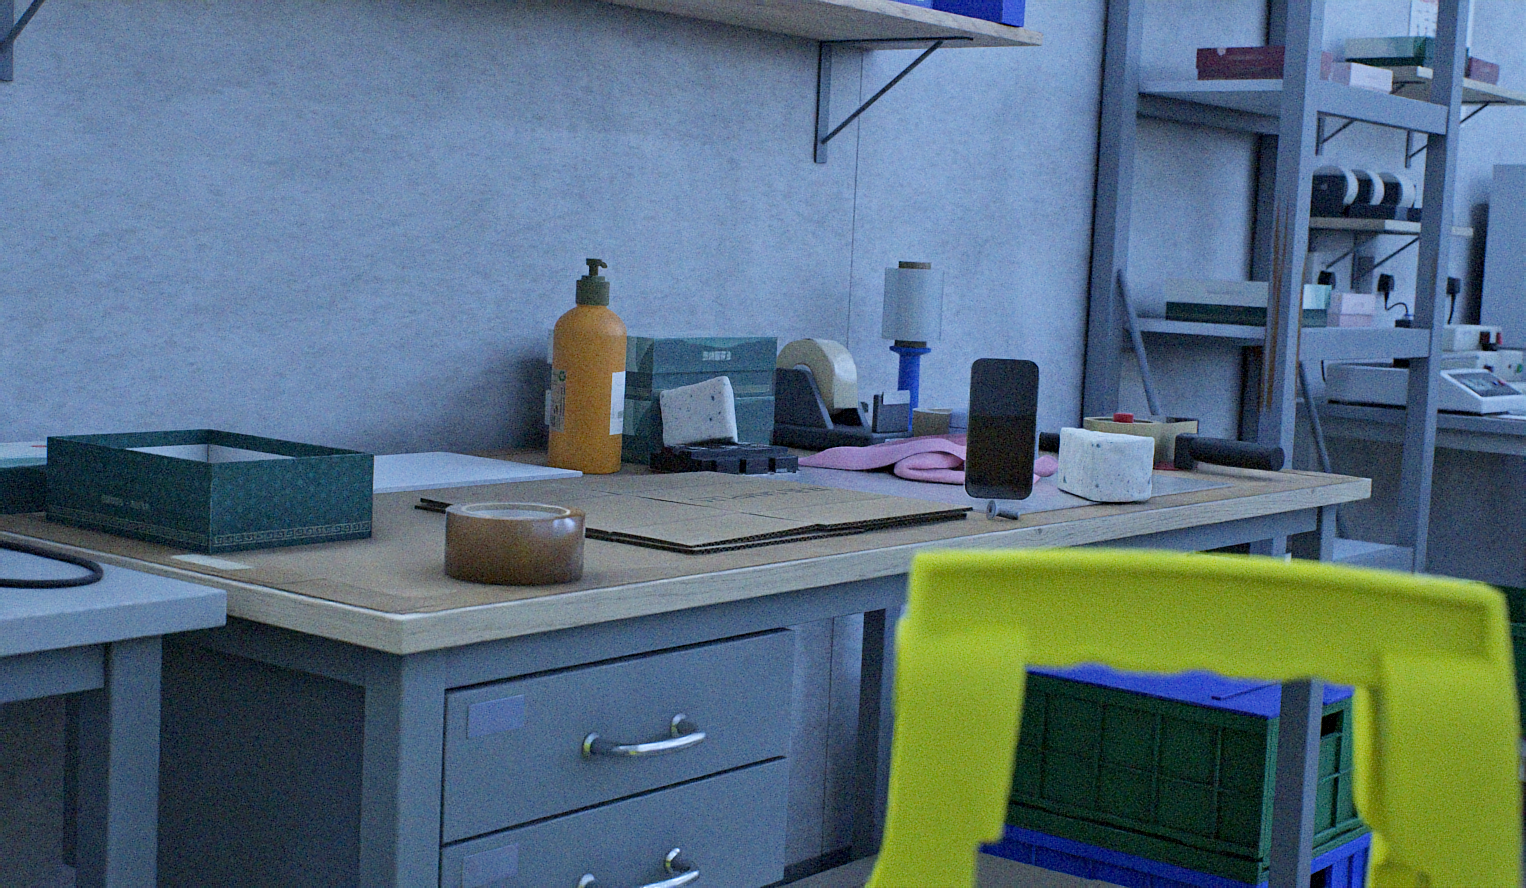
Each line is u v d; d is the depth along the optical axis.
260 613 1.462
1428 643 0.674
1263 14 3.956
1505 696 0.655
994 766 0.660
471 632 1.421
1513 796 0.649
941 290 2.927
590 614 1.513
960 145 3.198
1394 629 0.675
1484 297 4.843
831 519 1.875
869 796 3.043
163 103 2.081
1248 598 0.679
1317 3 3.280
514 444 2.510
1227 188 3.909
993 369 2.154
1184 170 3.770
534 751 1.530
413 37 2.326
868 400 3.073
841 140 2.961
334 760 1.533
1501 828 0.649
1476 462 5.074
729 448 2.291
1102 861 2.939
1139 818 2.908
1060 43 3.397
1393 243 4.548
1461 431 3.935
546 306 2.530
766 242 2.851
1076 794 2.969
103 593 1.410
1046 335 3.451
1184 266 3.806
